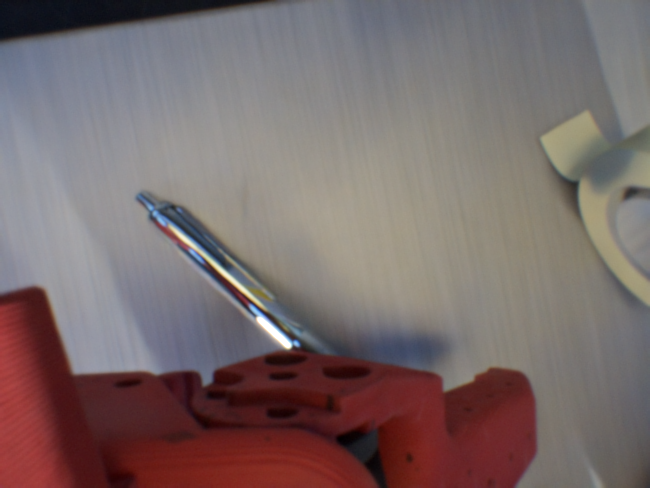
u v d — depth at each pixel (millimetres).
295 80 157
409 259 162
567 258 170
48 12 160
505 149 167
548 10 169
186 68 152
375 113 160
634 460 173
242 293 146
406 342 162
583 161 167
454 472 73
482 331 166
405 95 162
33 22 160
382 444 71
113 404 54
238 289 146
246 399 56
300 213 157
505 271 167
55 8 160
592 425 171
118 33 150
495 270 166
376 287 161
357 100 160
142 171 151
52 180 147
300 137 157
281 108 156
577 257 170
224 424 52
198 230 145
